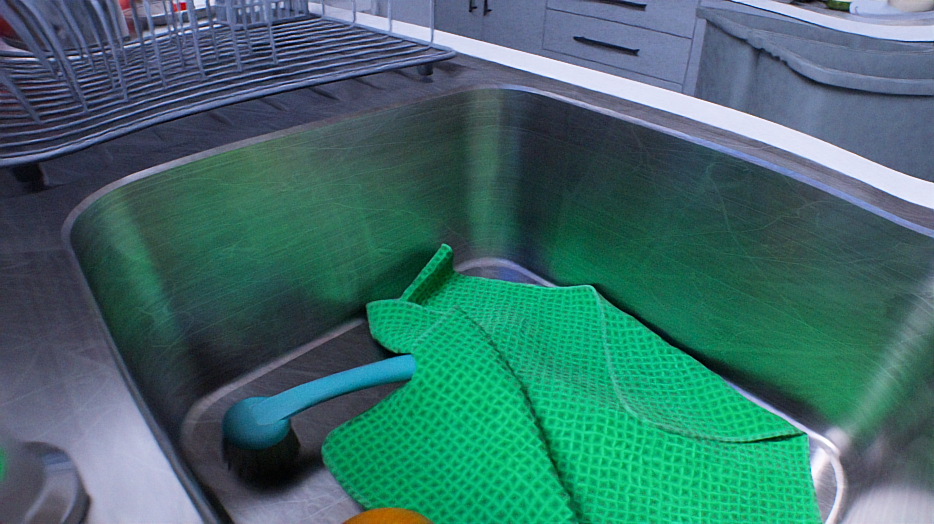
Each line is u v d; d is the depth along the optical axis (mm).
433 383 362
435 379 363
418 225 475
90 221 274
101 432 148
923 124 831
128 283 308
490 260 545
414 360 379
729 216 377
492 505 314
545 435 357
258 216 365
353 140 397
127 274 307
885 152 861
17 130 369
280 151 359
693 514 319
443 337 392
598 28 1894
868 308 323
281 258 389
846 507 312
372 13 2135
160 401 333
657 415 373
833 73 768
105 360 174
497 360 381
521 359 412
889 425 309
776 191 348
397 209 451
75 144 296
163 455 145
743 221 371
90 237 274
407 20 2371
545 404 371
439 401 359
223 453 326
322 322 438
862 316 327
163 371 342
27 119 397
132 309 313
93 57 517
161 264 327
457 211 505
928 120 827
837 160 370
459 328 402
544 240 507
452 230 510
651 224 423
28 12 342
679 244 411
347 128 390
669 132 391
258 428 321
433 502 321
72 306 196
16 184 298
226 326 377
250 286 379
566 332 457
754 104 1013
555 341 446
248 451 318
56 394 159
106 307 282
